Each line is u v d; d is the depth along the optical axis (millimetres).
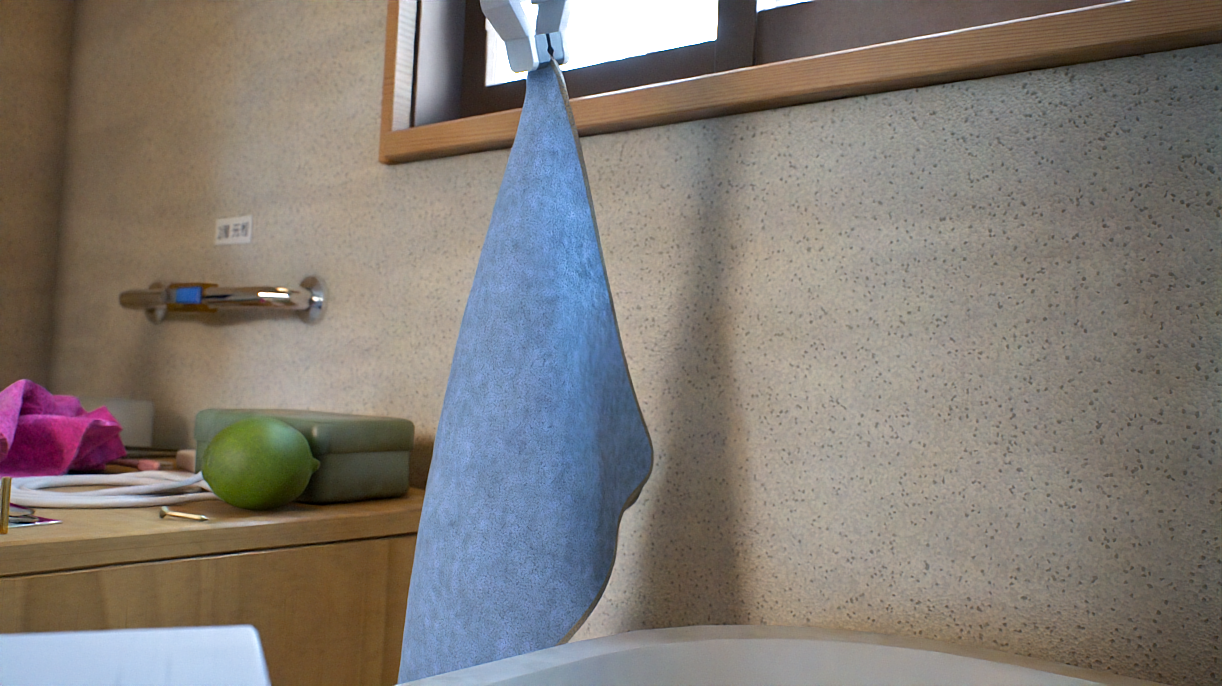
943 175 608
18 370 1333
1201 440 515
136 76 1255
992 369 582
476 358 542
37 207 1349
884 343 624
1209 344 515
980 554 580
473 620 518
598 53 879
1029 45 561
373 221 945
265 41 1079
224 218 1106
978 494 583
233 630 250
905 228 620
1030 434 567
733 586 680
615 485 591
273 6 1073
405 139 892
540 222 553
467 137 842
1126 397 538
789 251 669
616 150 767
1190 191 525
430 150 872
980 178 594
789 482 659
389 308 923
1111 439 541
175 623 601
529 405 532
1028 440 568
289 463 675
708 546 694
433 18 949
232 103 1112
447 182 884
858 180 642
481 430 532
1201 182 522
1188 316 522
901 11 660
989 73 591
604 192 772
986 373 584
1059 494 556
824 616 638
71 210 1346
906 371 614
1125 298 541
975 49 580
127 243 1243
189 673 214
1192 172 525
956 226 601
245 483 663
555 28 571
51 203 1362
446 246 880
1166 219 531
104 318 1268
